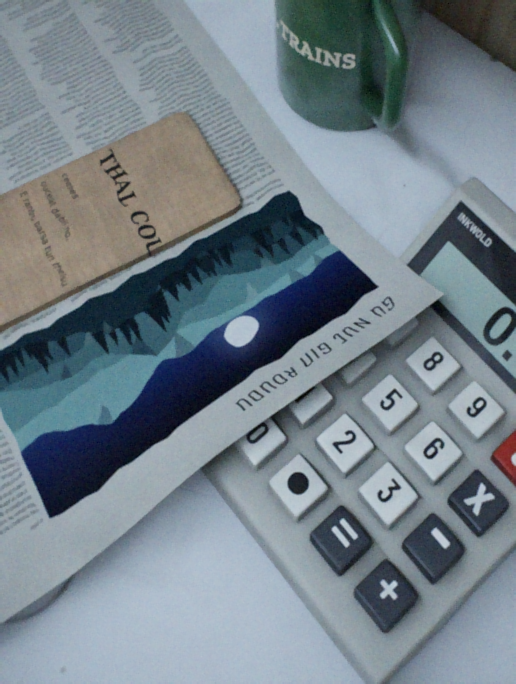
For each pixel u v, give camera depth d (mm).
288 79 495
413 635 352
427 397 400
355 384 404
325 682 363
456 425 394
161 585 383
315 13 445
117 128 505
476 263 417
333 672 365
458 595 359
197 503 400
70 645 371
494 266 414
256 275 452
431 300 403
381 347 413
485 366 406
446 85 519
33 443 413
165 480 383
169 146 493
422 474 383
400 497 373
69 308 448
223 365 420
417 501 378
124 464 400
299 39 465
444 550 362
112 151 492
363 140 500
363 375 405
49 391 426
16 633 373
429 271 424
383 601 352
